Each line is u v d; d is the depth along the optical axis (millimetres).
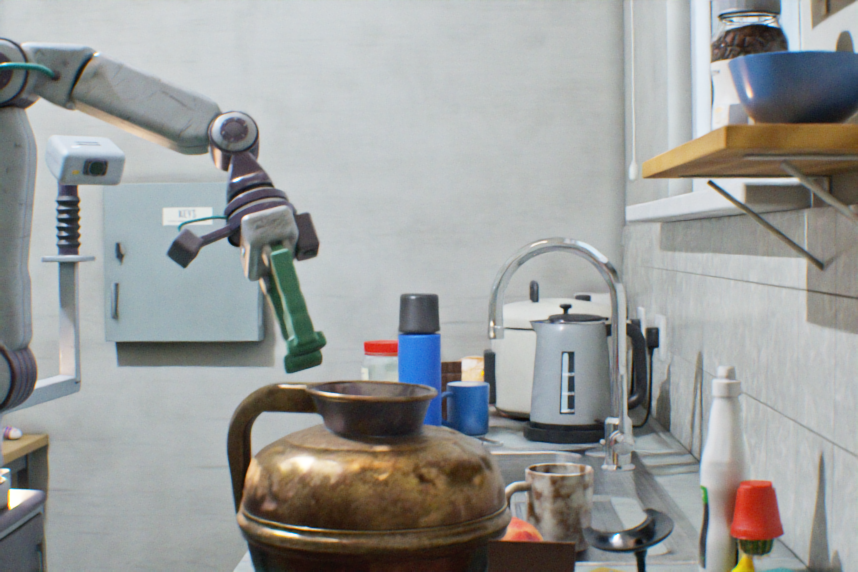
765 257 1572
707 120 2347
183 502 3161
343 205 3127
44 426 3167
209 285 3054
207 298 3055
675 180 2404
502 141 3110
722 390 1303
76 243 1700
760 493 1234
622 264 3100
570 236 3111
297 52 3121
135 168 3142
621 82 3097
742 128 922
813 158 986
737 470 1282
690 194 1711
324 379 3140
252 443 3151
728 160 1063
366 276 3130
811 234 1352
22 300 1239
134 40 3133
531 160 3109
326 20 3116
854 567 1183
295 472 1022
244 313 3053
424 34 3109
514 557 1002
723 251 1842
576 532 1452
